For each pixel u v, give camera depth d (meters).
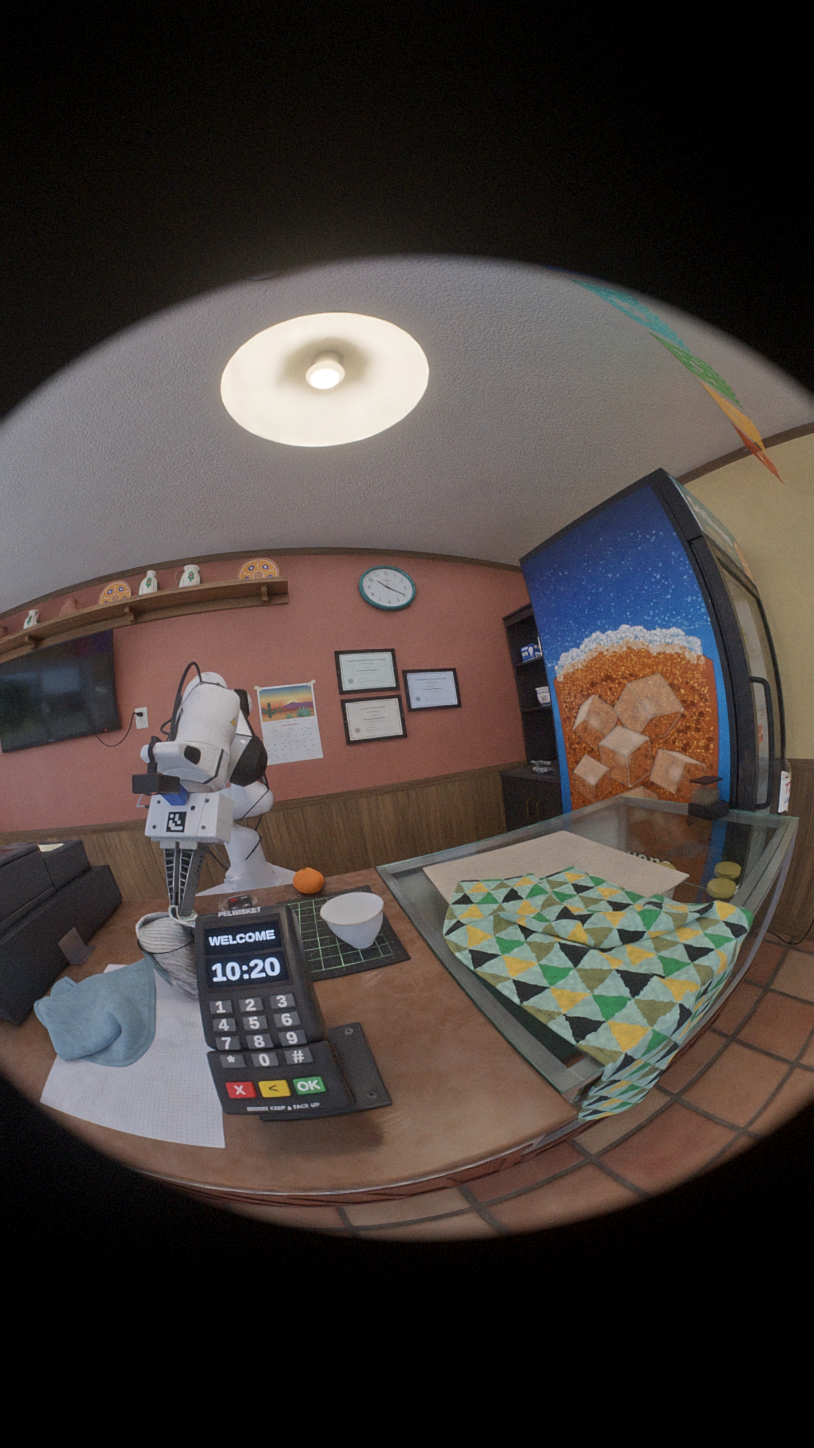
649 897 0.339
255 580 1.258
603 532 0.744
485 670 1.889
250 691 1.428
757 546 0.643
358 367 0.209
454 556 1.809
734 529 0.699
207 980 0.137
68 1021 0.089
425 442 0.791
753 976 0.554
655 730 0.783
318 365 0.164
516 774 1.728
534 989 0.242
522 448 0.815
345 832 1.600
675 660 0.679
